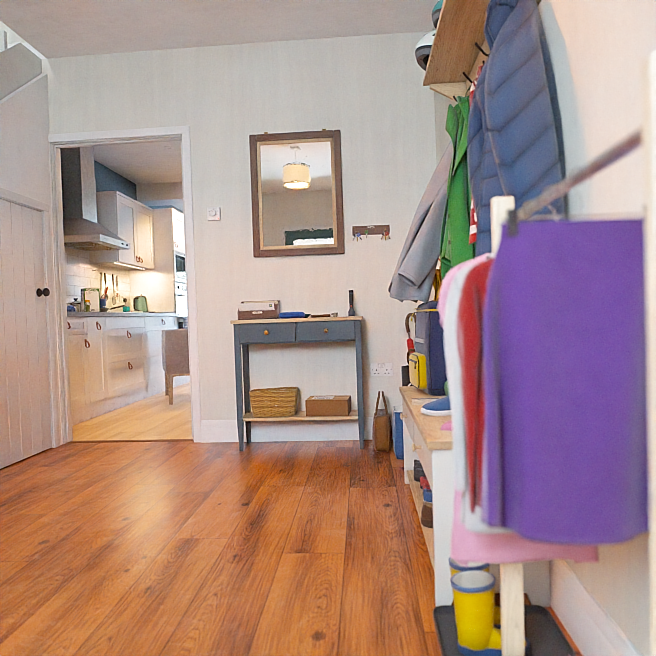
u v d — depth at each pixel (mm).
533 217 683
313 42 3202
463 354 776
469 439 774
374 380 3227
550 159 1107
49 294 3186
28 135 3108
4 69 2956
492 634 1145
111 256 5216
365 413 3236
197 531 1892
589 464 677
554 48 1241
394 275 2145
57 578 1567
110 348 4500
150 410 4561
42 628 1306
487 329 682
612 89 968
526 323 681
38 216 3188
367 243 3210
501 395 705
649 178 478
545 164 1103
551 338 681
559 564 1292
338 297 3230
